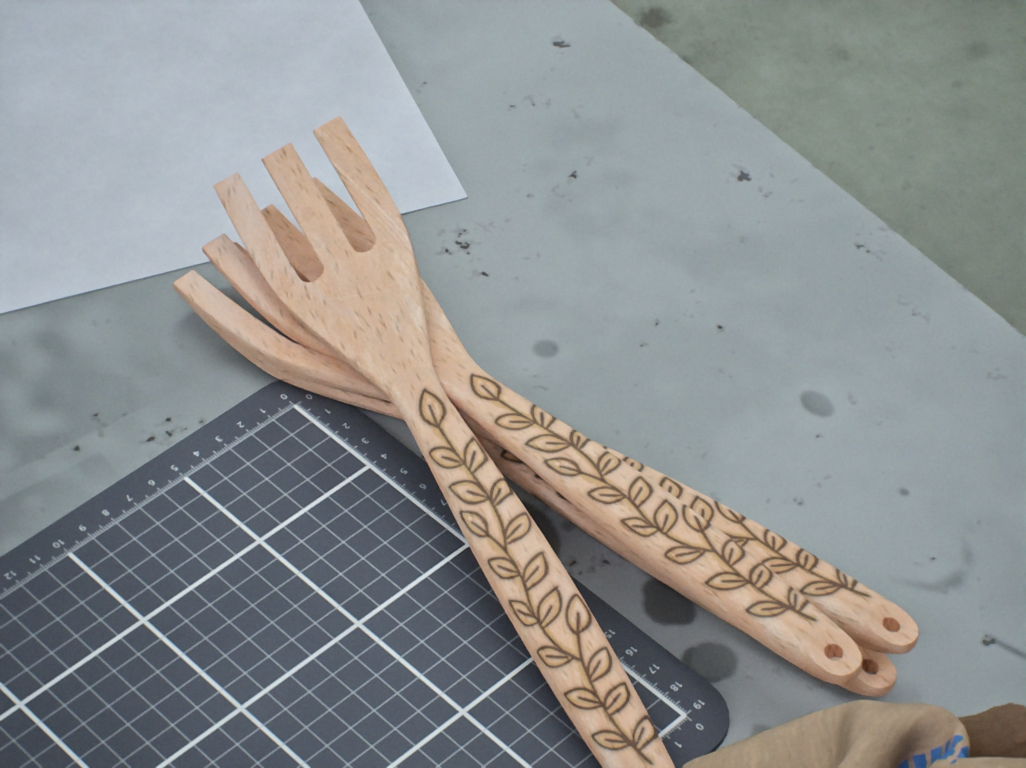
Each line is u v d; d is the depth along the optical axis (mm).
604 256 962
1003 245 2334
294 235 929
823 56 2528
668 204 983
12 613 834
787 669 824
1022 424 902
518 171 996
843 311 942
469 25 1061
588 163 1000
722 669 824
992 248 2331
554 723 805
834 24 2565
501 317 938
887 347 929
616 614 836
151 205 979
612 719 785
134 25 1059
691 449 892
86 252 960
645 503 819
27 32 1055
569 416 903
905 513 872
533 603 811
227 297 917
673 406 907
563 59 1046
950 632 835
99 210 977
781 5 2586
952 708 813
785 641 776
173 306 941
